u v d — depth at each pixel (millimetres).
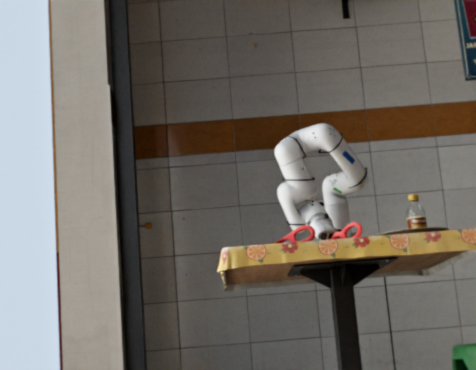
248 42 3875
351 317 2443
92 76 3212
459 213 3703
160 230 3693
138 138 3781
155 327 3605
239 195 3724
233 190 3730
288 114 3802
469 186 3729
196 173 3746
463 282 3640
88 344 3002
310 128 2642
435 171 3743
